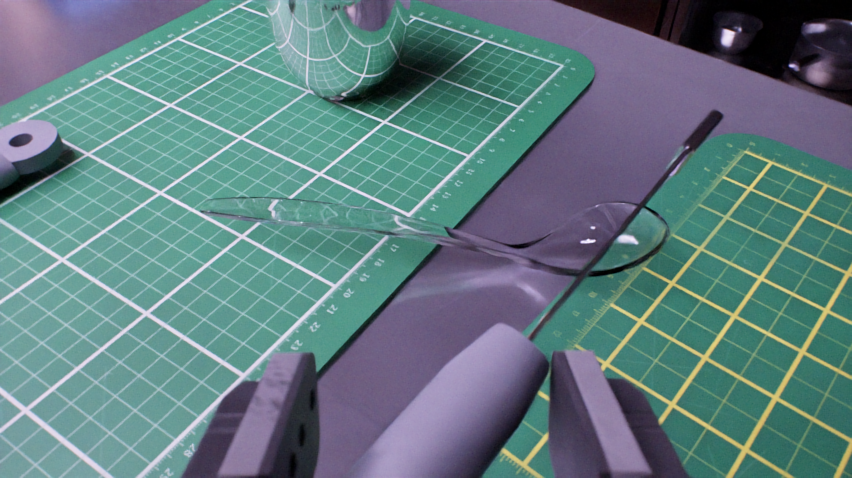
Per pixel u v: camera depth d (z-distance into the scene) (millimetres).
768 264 283
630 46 413
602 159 335
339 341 253
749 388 241
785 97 375
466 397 116
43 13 436
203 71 384
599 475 91
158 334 255
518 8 446
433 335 259
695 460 222
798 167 328
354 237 292
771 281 277
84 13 437
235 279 275
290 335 255
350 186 316
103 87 372
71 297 267
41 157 311
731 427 230
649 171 329
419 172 323
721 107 368
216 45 405
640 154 338
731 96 375
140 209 303
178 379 241
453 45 407
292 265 280
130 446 223
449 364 123
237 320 260
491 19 436
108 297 267
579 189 319
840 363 249
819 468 220
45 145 313
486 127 349
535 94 371
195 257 283
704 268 281
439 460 111
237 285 272
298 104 362
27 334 255
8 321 259
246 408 113
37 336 254
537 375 122
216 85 374
